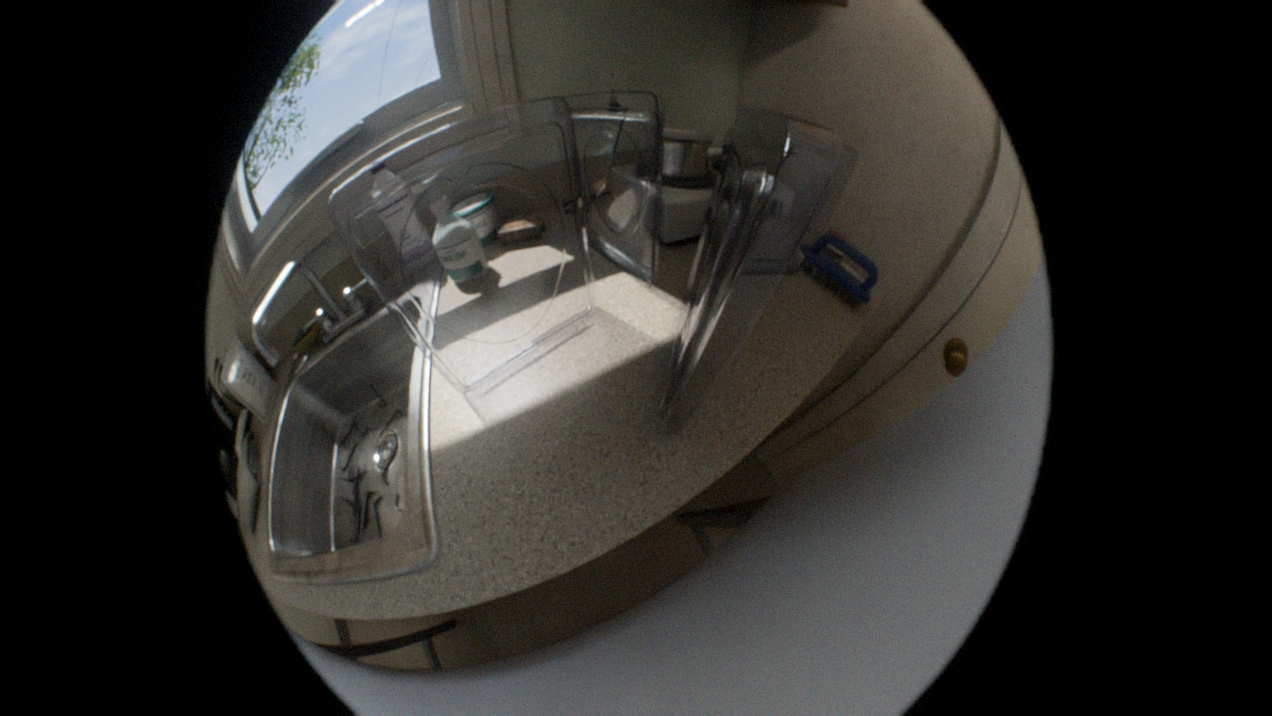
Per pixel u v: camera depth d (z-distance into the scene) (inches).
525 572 5.66
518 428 8.46
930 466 2.36
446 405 8.81
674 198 13.66
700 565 8.44
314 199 6.98
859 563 2.44
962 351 7.87
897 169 9.41
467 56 8.52
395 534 5.40
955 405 2.46
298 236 7.05
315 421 10.32
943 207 6.93
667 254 14.98
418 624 19.67
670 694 2.31
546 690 3.33
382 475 11.66
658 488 7.37
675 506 7.02
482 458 7.69
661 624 5.31
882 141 9.47
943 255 8.19
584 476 7.58
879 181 11.32
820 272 14.06
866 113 9.43
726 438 8.30
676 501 7.11
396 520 10.28
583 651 5.33
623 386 9.58
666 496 7.22
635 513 6.91
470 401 8.99
